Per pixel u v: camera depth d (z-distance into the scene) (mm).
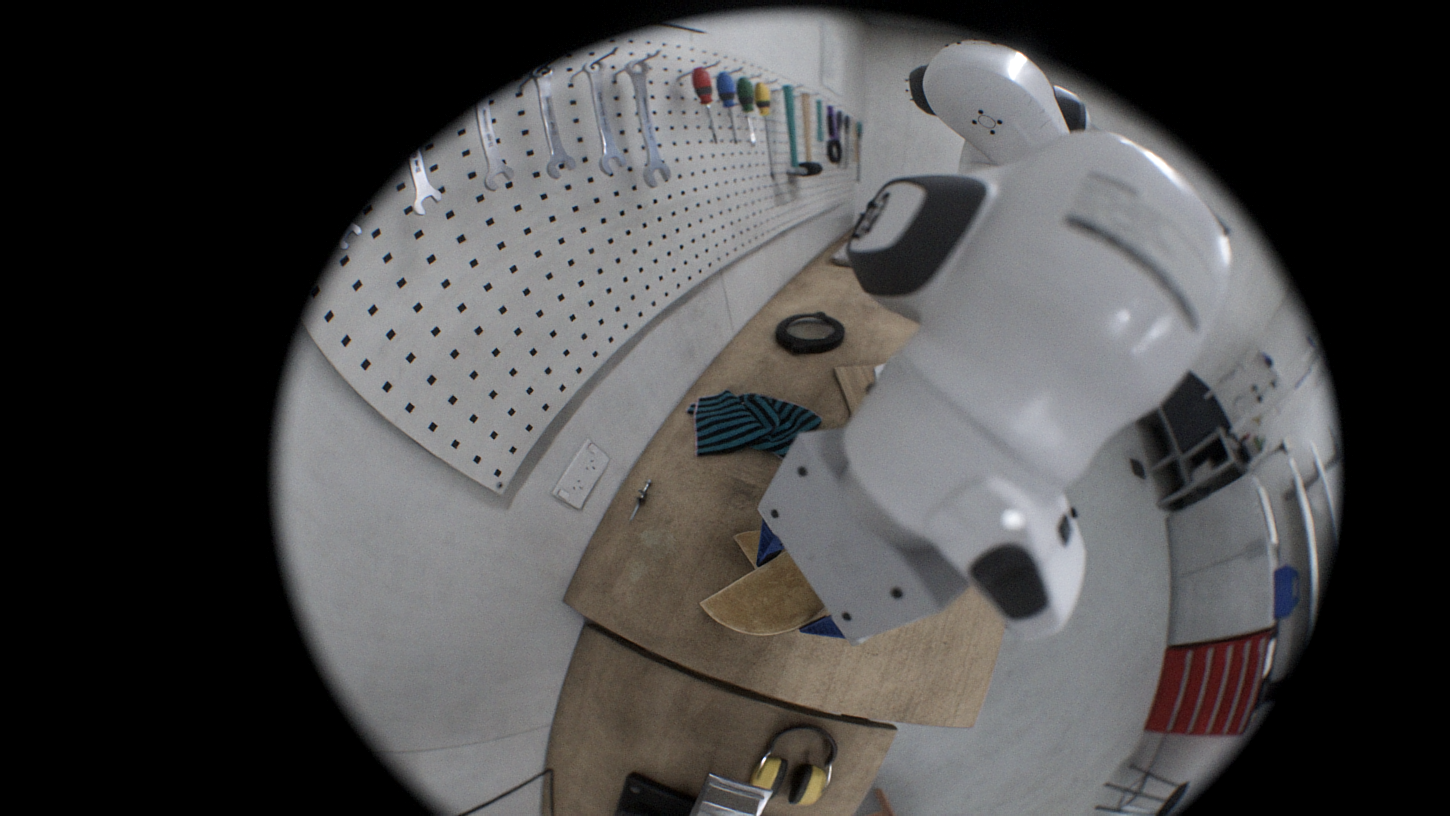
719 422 594
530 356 264
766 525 245
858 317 828
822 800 325
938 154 849
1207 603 719
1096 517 1429
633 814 223
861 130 653
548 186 137
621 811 202
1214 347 832
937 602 118
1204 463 1071
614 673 452
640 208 281
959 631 422
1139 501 1471
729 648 414
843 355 732
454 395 182
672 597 451
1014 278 54
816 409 641
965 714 346
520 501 331
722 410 621
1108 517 1425
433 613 176
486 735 183
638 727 395
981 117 65
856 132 670
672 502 536
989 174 57
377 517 112
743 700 445
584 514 474
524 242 169
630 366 476
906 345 98
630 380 490
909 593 127
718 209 430
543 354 281
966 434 78
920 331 95
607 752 349
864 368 695
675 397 647
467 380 192
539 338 264
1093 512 1446
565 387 337
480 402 219
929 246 78
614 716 401
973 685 372
